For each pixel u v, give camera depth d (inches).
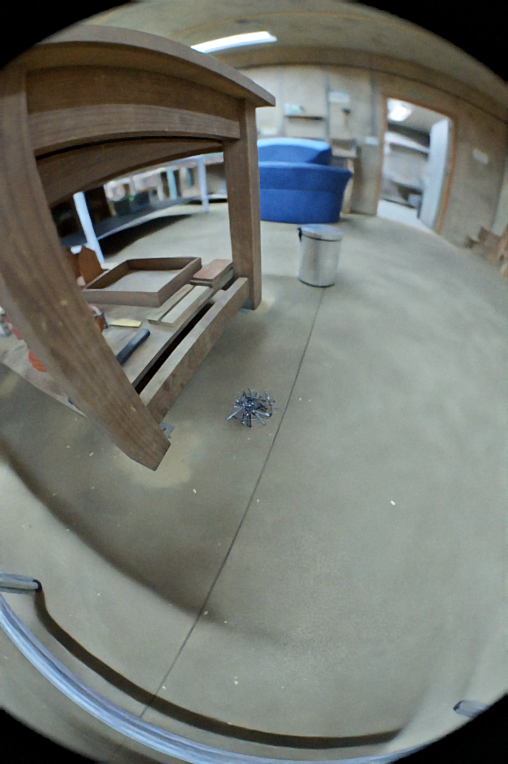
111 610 13.29
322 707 6.50
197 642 12.10
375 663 8.94
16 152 3.28
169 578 15.89
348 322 36.02
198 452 23.64
